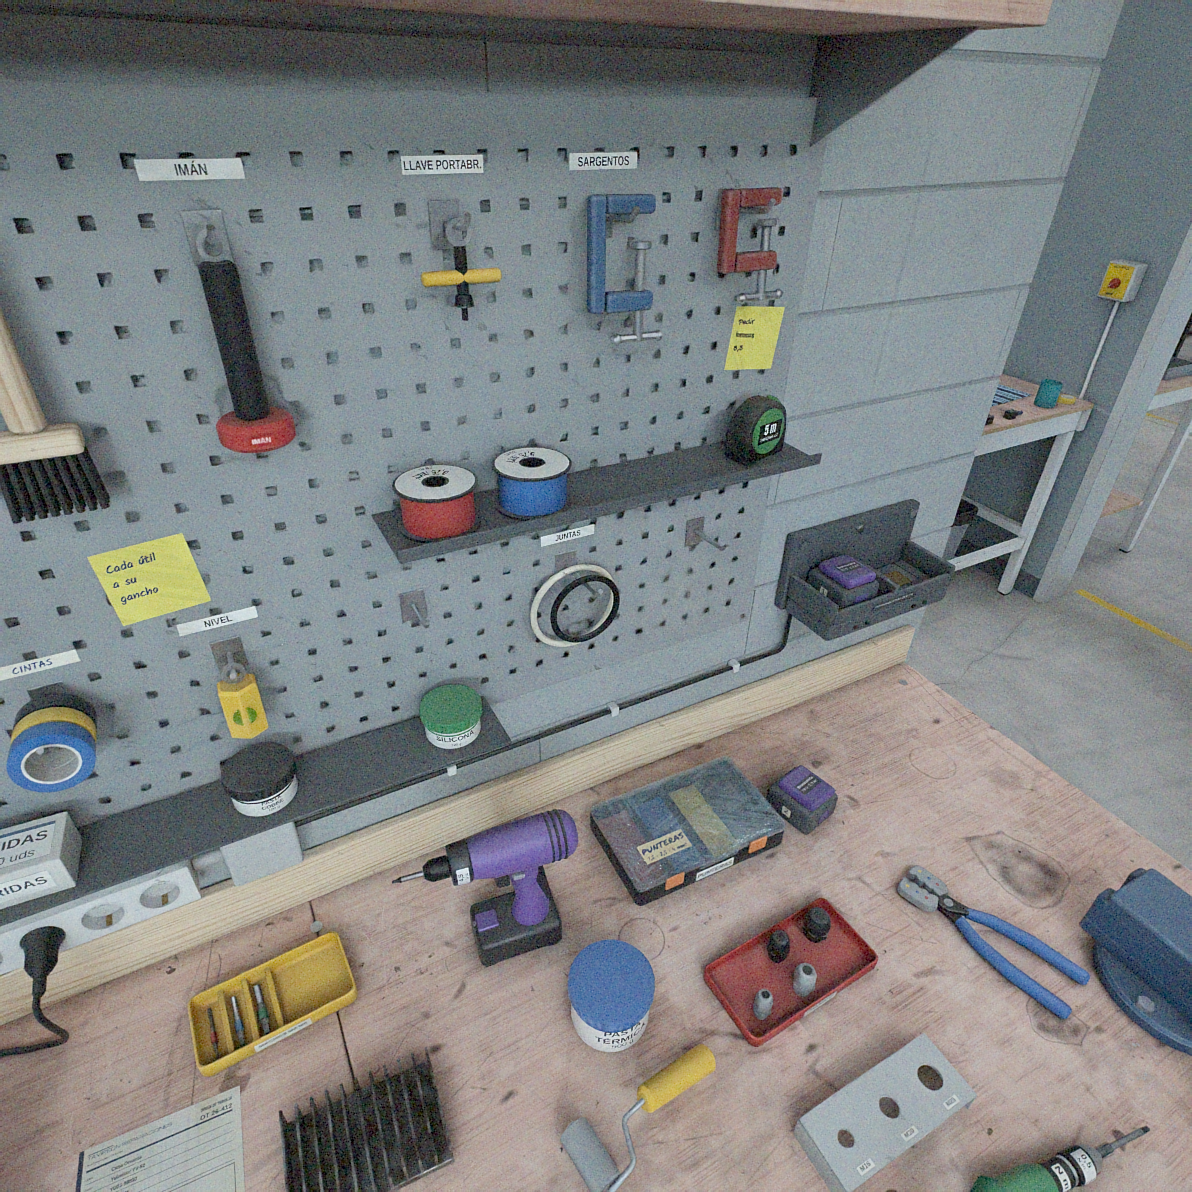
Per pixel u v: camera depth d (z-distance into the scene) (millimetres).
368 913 979
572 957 935
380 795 962
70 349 574
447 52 607
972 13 565
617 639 1050
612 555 944
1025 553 3159
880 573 1138
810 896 1012
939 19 558
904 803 1147
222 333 576
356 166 602
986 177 944
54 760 678
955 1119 796
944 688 2750
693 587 1046
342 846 971
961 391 1135
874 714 1311
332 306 645
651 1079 778
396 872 1031
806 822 1077
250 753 800
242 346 585
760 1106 802
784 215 814
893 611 1139
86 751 658
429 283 634
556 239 708
